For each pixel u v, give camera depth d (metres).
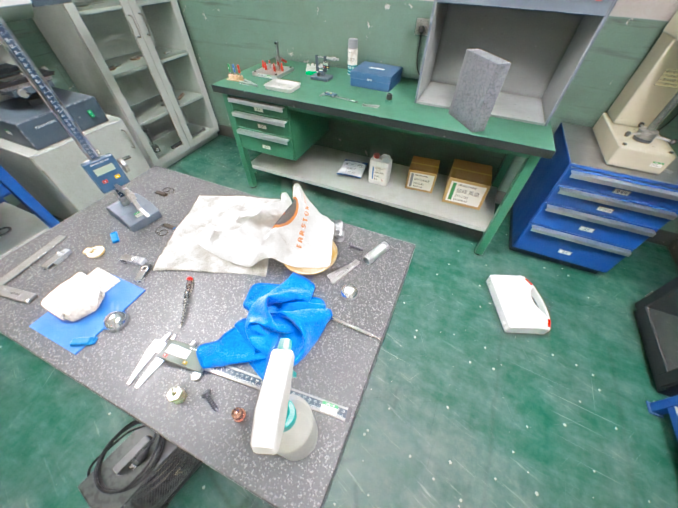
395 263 0.724
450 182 1.828
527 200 1.861
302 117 1.872
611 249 1.560
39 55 1.843
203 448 0.454
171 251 0.734
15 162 1.604
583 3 1.086
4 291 0.634
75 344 0.555
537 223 1.665
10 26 1.691
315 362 0.550
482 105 1.256
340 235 0.760
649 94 1.343
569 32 1.417
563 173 1.435
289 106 1.627
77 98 1.634
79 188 1.710
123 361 0.544
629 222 1.457
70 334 0.576
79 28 1.679
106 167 0.703
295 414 0.338
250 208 0.855
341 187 2.043
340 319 0.606
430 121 1.429
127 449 0.895
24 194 1.498
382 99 1.619
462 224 1.823
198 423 0.477
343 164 2.189
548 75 1.566
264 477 0.430
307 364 0.547
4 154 1.585
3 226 1.682
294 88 1.669
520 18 1.453
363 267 0.714
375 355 0.563
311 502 0.412
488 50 1.595
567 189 1.454
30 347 0.559
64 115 0.610
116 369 0.534
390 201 1.943
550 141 1.306
